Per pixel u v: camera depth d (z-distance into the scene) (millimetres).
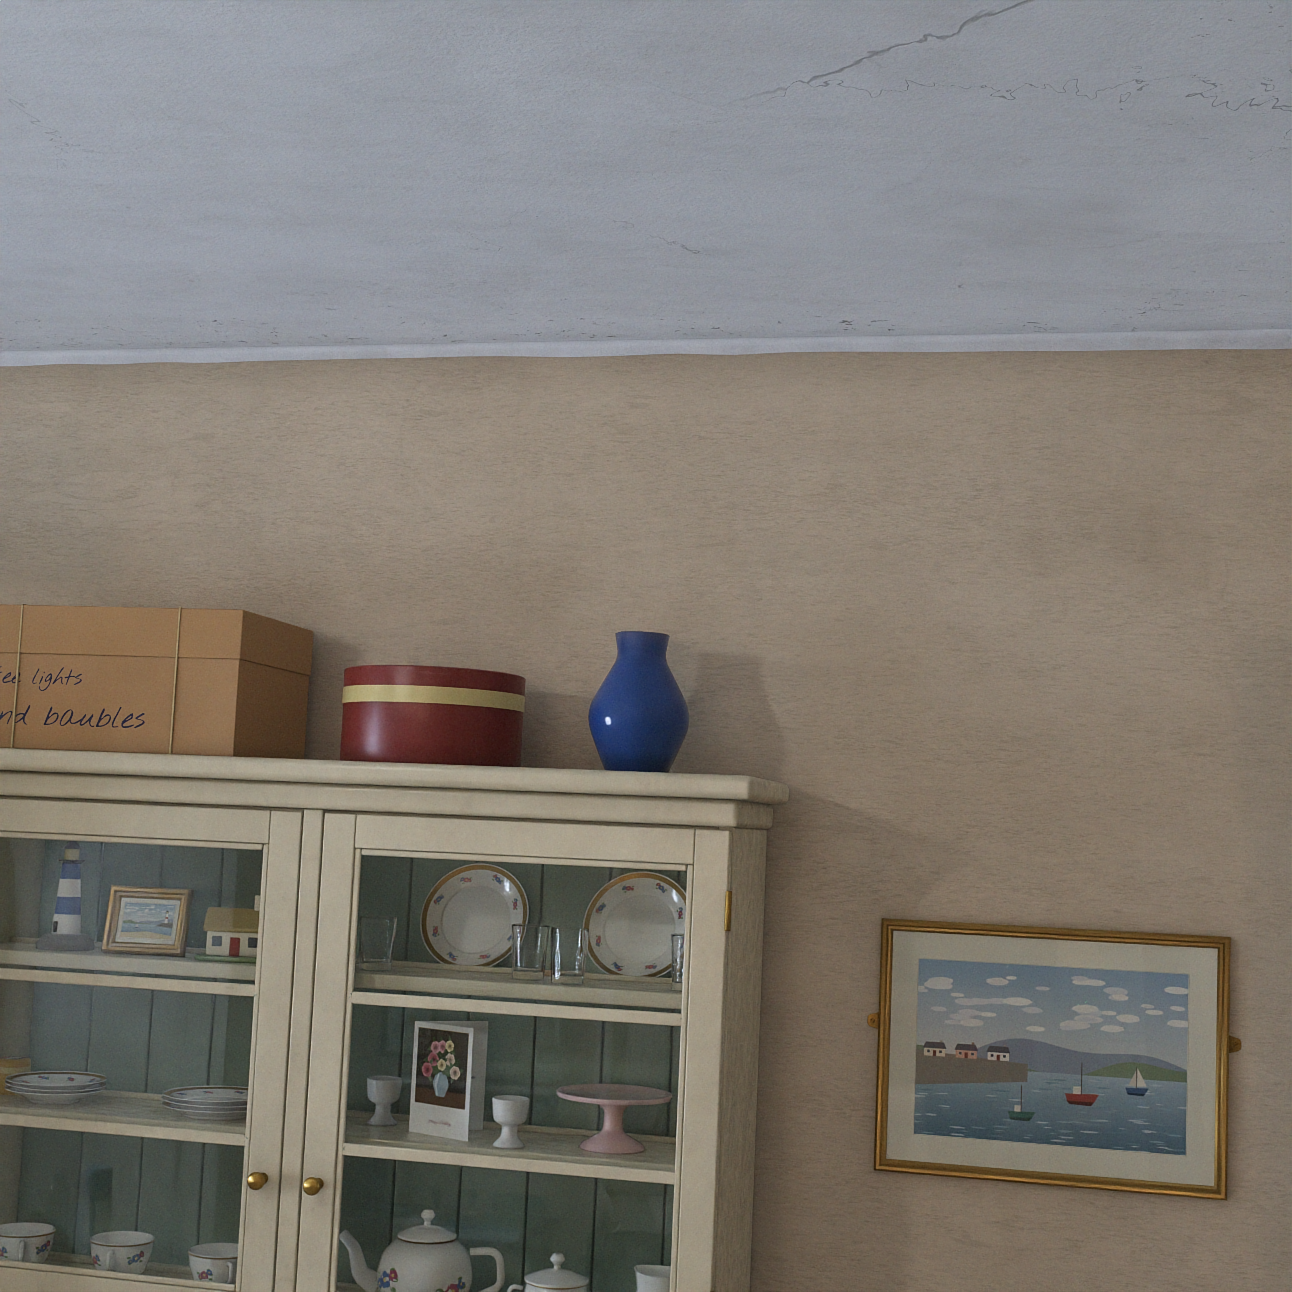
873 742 2624
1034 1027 2531
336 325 2745
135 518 2923
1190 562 2550
